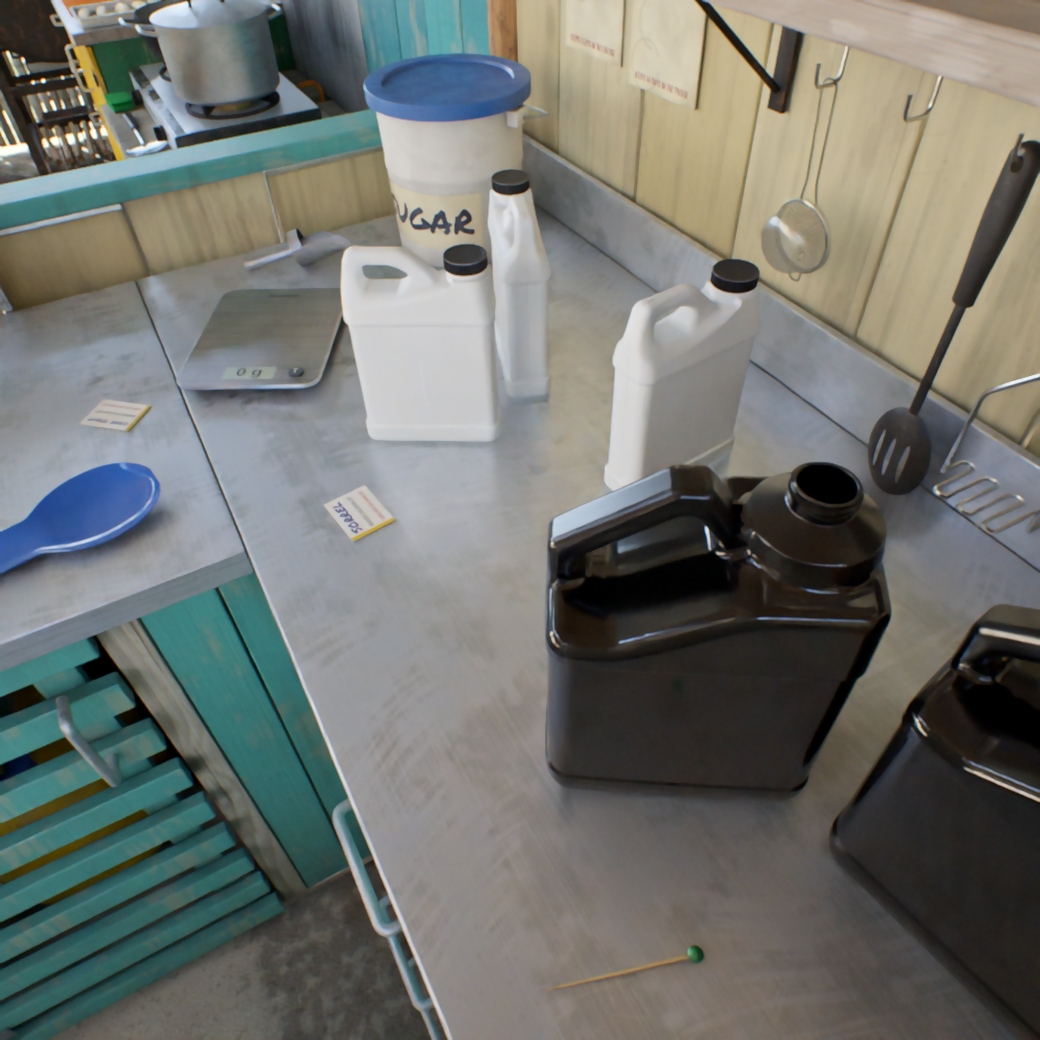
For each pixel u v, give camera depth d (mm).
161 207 1097
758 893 502
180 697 867
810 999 460
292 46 2386
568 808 545
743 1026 451
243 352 929
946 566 691
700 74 857
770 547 398
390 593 685
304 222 1208
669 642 410
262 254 1099
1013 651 370
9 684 715
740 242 898
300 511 761
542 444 823
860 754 567
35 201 991
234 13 1775
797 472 401
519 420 852
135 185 1035
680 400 691
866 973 468
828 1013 455
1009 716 382
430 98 957
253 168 1094
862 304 778
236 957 1296
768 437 821
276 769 1049
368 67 1893
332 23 1987
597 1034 450
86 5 2226
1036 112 572
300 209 1193
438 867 519
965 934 429
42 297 1095
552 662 443
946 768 381
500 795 553
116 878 1008
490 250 1089
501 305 847
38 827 869
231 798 1037
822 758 566
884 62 663
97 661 1470
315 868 1282
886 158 695
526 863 519
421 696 611
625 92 978
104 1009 1248
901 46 412
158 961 1188
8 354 971
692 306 645
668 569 432
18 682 719
